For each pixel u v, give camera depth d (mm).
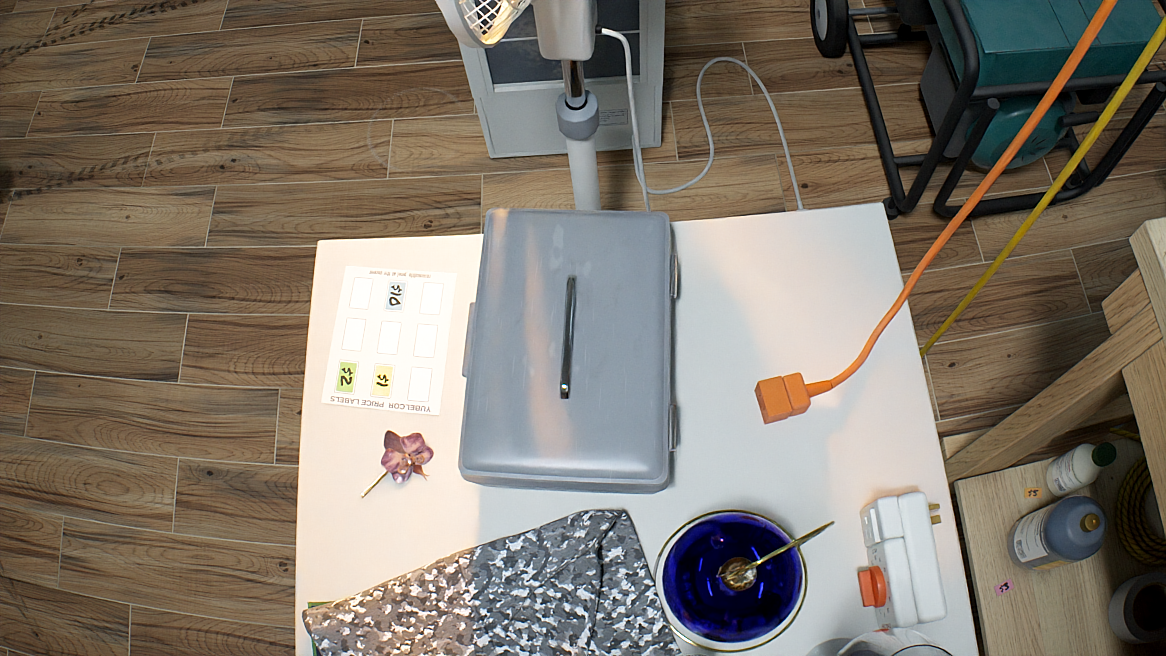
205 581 1169
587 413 634
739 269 803
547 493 665
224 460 1320
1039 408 893
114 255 1571
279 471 1317
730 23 1982
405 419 703
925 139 1778
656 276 711
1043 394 886
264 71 1891
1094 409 880
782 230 829
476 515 650
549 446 617
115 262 1561
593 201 1222
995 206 1537
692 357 747
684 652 577
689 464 683
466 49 1445
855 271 799
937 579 554
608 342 673
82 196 1658
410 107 1829
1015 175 1715
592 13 900
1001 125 1457
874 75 1886
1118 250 1591
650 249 727
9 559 1124
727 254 813
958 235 1630
